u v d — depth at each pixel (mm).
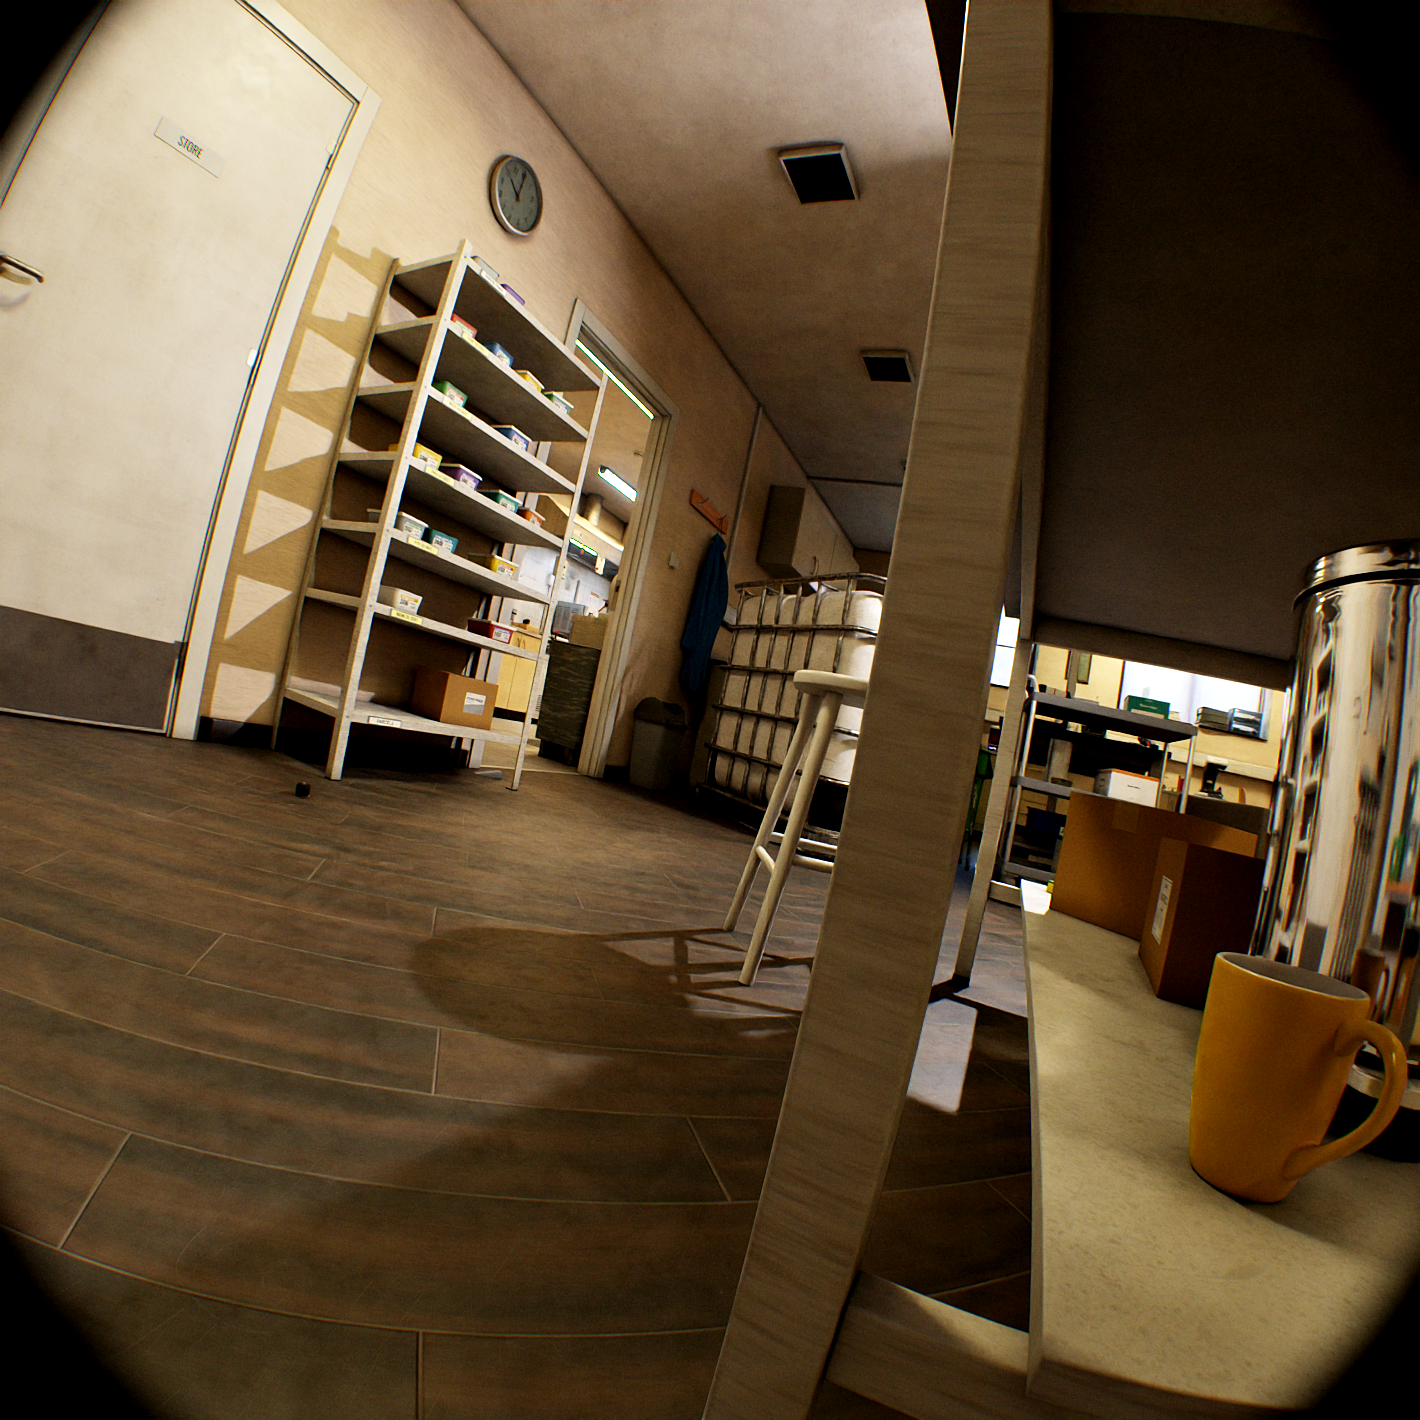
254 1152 479
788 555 5474
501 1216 517
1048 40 235
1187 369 581
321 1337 339
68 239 1266
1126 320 550
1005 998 1499
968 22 249
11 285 1163
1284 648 1246
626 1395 373
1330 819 421
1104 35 308
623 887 1723
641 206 3250
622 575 4073
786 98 2405
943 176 2590
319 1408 288
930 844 220
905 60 2091
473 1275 443
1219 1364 162
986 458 227
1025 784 2910
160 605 1746
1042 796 6337
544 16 2181
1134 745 3197
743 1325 221
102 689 1616
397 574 2543
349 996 800
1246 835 1097
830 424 5191
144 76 1288
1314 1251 221
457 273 2060
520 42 2319
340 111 1883
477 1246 474
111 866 876
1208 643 1386
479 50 2301
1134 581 1175
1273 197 361
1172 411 655
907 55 2068
